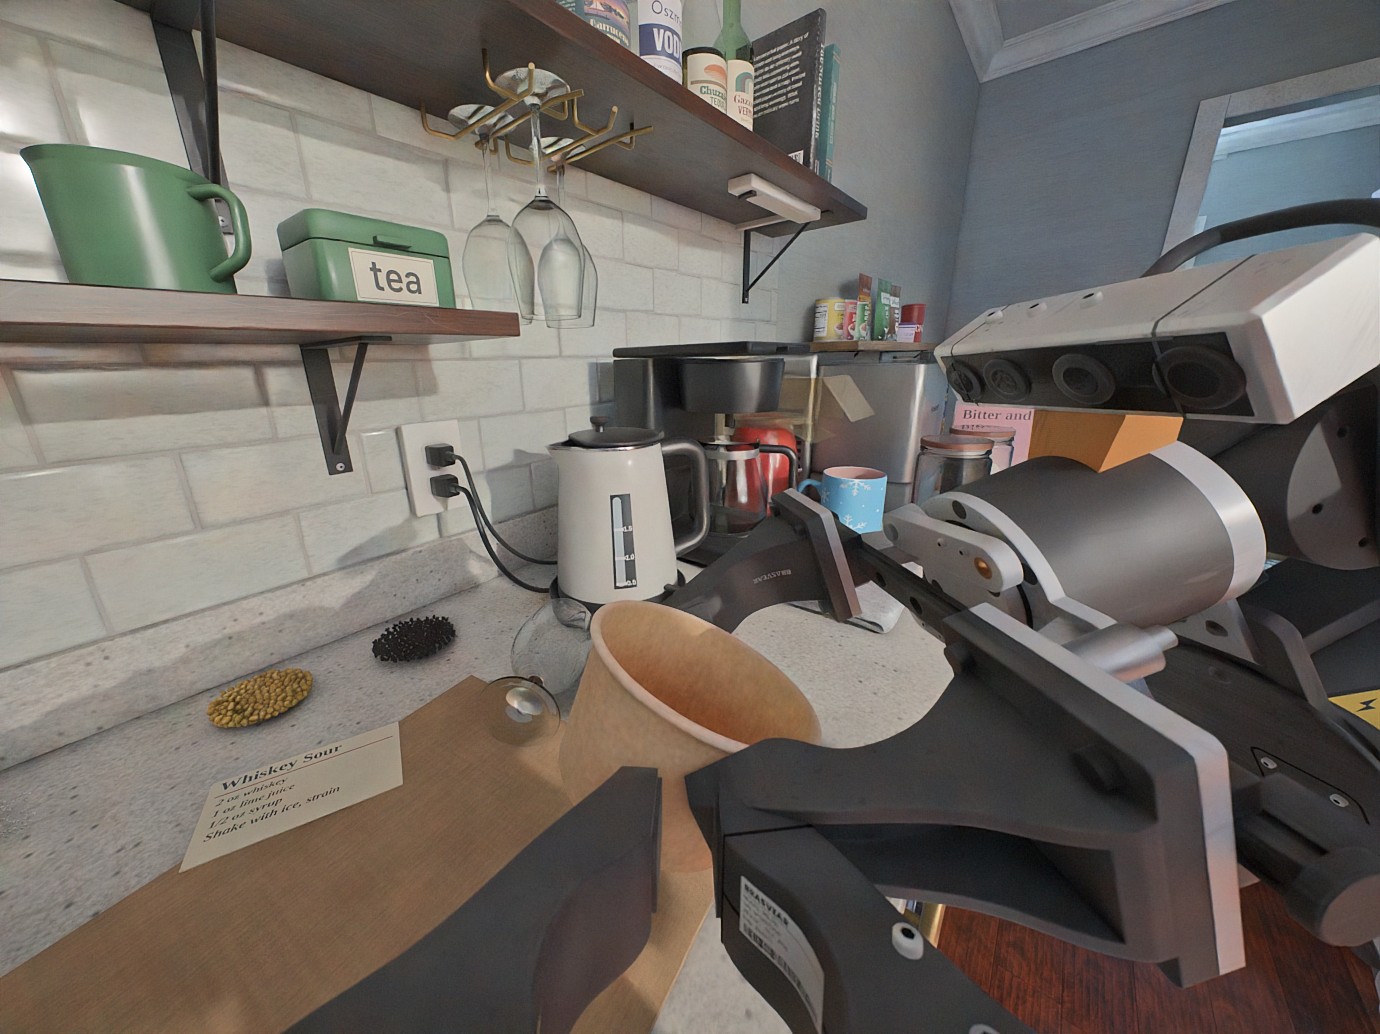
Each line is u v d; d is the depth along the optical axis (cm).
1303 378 8.8
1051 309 13.6
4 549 37.2
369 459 55.9
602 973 8.0
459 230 59.4
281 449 49.4
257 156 44.3
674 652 17.8
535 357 70.8
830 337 127.8
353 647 54.0
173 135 40.2
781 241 120.3
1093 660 8.1
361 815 33.1
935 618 13.6
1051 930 7.7
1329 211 11.7
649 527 55.2
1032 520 12.3
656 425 72.8
